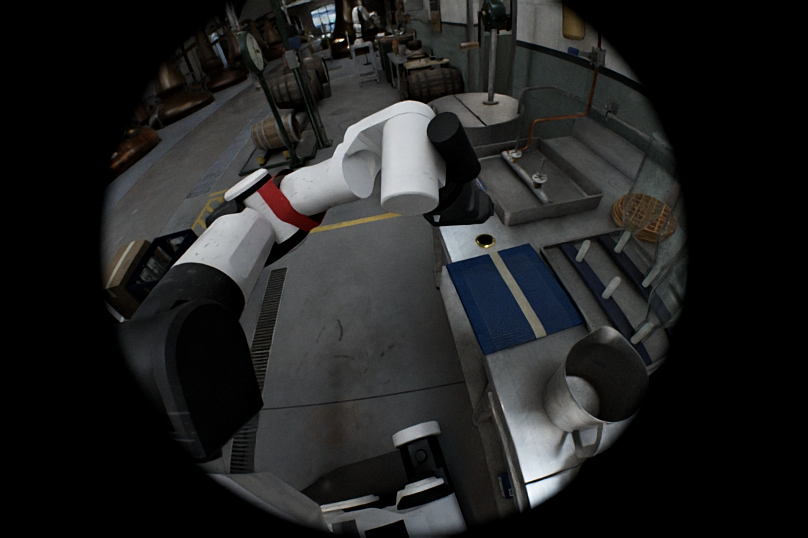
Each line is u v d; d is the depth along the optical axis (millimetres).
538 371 439
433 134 253
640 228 574
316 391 1284
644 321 450
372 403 1208
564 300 513
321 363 1387
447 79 2718
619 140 766
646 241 583
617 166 804
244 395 203
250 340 1549
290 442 1122
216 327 195
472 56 2416
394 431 1108
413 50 4114
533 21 1062
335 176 322
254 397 215
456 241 694
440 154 279
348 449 1078
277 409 1240
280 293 1781
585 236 604
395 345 1398
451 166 294
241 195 355
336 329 1521
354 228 2148
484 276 591
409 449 885
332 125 4020
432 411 1144
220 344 194
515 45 1282
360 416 1173
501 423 431
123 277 1225
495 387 436
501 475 732
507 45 2438
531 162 894
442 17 2865
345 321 1550
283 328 1579
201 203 2960
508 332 491
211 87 10334
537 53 1124
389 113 289
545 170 848
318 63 5307
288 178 374
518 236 671
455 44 2703
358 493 831
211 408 163
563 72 992
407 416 1145
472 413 1109
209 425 155
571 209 680
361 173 347
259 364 1544
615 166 813
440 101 1372
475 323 514
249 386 213
